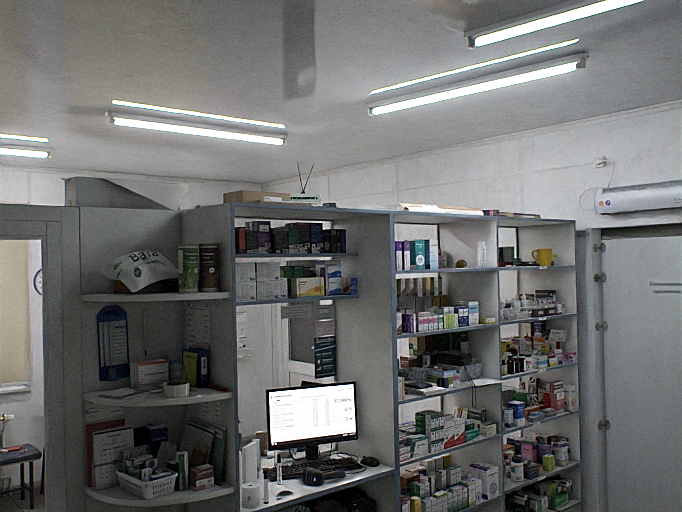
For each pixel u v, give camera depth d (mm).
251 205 2564
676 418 3813
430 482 3255
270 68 2966
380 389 3102
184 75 3044
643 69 3102
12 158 5158
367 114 3915
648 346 3936
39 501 5246
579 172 4206
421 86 3321
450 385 3427
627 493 4043
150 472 2432
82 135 4342
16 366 5470
